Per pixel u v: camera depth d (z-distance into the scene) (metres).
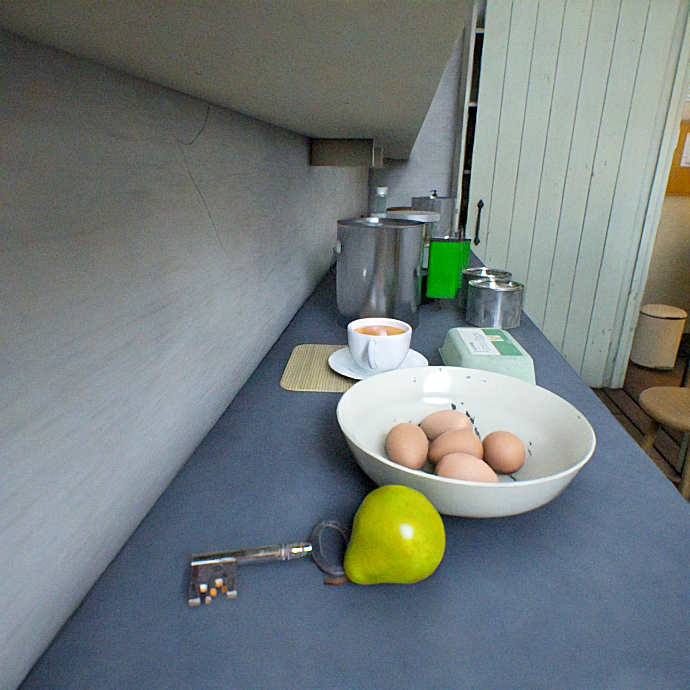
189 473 0.504
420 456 0.483
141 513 0.455
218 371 0.625
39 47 0.298
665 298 3.228
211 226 0.579
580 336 2.753
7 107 0.278
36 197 0.302
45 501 0.323
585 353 2.773
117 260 0.386
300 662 0.313
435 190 3.024
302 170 1.083
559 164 2.521
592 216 2.553
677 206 3.046
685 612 0.354
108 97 0.366
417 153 3.103
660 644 0.330
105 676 0.303
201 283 0.552
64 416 0.336
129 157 0.396
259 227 0.781
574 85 2.400
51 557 0.333
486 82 2.499
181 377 0.519
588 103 2.407
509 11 2.381
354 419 0.524
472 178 2.655
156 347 0.457
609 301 2.656
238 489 0.480
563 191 2.556
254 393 0.685
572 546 0.415
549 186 2.565
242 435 0.577
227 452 0.542
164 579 0.374
